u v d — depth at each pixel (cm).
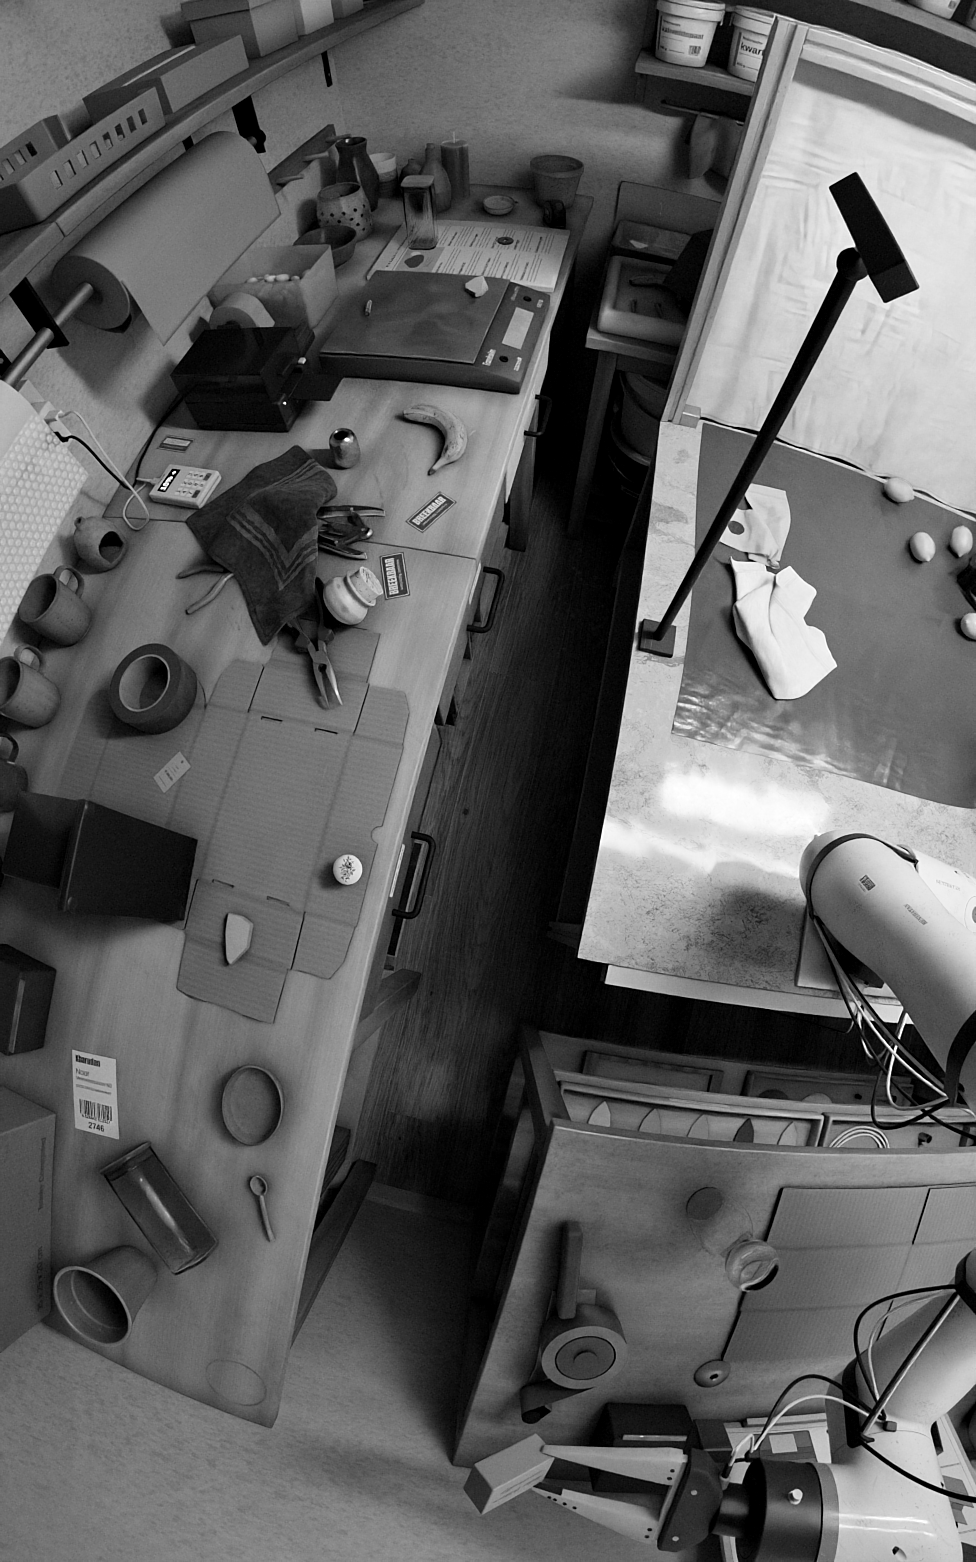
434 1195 135.0
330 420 85.7
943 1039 34.4
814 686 94.8
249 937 65.2
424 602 76.6
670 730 92.8
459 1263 106.2
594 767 139.9
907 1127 91.7
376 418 85.6
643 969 83.7
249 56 47.1
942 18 40.4
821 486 106.4
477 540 79.1
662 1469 28.8
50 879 46.2
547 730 166.7
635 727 92.9
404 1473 45.9
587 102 84.0
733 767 91.3
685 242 112.7
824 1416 47.5
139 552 79.8
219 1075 61.7
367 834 68.8
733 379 98.4
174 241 53.0
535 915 154.2
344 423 85.4
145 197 47.9
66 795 69.9
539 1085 86.1
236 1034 63.0
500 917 154.1
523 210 105.7
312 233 94.2
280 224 94.7
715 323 86.8
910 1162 59.2
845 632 97.6
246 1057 62.4
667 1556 34.9
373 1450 49.0
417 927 153.4
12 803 67.5
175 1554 26.6
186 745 71.6
